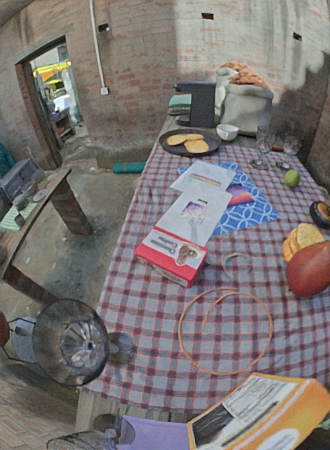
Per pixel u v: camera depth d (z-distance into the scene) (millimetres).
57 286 1370
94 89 1625
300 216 436
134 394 211
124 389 217
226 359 246
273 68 1160
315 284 228
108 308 321
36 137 2142
